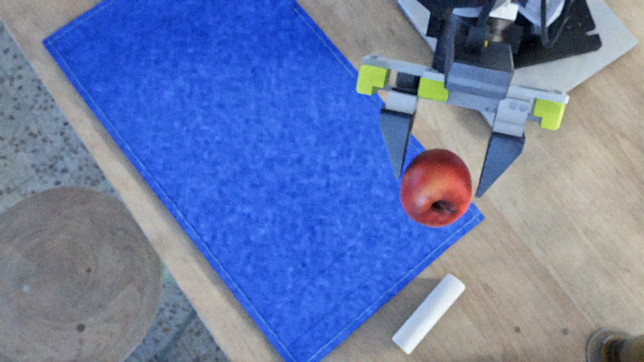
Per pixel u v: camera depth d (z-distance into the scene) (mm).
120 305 990
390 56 782
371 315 703
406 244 722
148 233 732
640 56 780
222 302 712
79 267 1003
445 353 697
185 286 717
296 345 696
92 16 794
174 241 729
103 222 1022
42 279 999
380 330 703
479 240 726
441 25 482
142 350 1571
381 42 787
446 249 720
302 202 735
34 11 801
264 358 697
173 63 778
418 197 504
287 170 744
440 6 406
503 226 730
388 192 737
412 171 510
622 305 708
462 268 719
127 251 1011
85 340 978
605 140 754
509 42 470
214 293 714
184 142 753
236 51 781
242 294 710
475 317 706
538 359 694
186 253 726
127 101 766
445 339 700
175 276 720
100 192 1036
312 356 693
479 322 704
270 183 740
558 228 729
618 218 731
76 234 1017
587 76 763
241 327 705
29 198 1034
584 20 770
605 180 742
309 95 766
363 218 729
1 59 1763
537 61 758
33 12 801
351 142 752
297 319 703
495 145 482
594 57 768
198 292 715
